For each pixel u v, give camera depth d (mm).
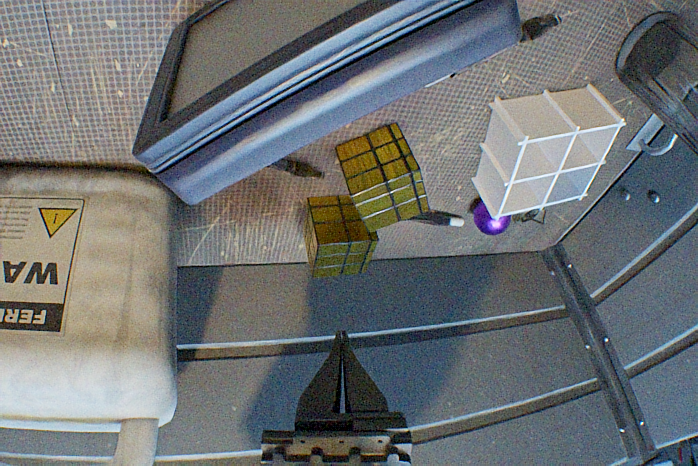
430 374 407
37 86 247
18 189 279
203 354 394
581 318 470
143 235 284
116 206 288
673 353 340
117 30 228
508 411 390
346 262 377
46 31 217
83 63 241
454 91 300
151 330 244
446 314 457
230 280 448
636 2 232
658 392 351
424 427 372
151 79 261
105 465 230
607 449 363
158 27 232
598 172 408
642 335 383
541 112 295
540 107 298
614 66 284
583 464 351
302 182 366
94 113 275
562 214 472
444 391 396
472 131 337
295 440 194
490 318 461
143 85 264
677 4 230
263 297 440
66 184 290
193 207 373
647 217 382
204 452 332
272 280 455
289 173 354
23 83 242
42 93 252
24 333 215
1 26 207
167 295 271
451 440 363
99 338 227
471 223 457
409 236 461
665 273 356
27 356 206
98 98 265
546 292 498
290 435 202
